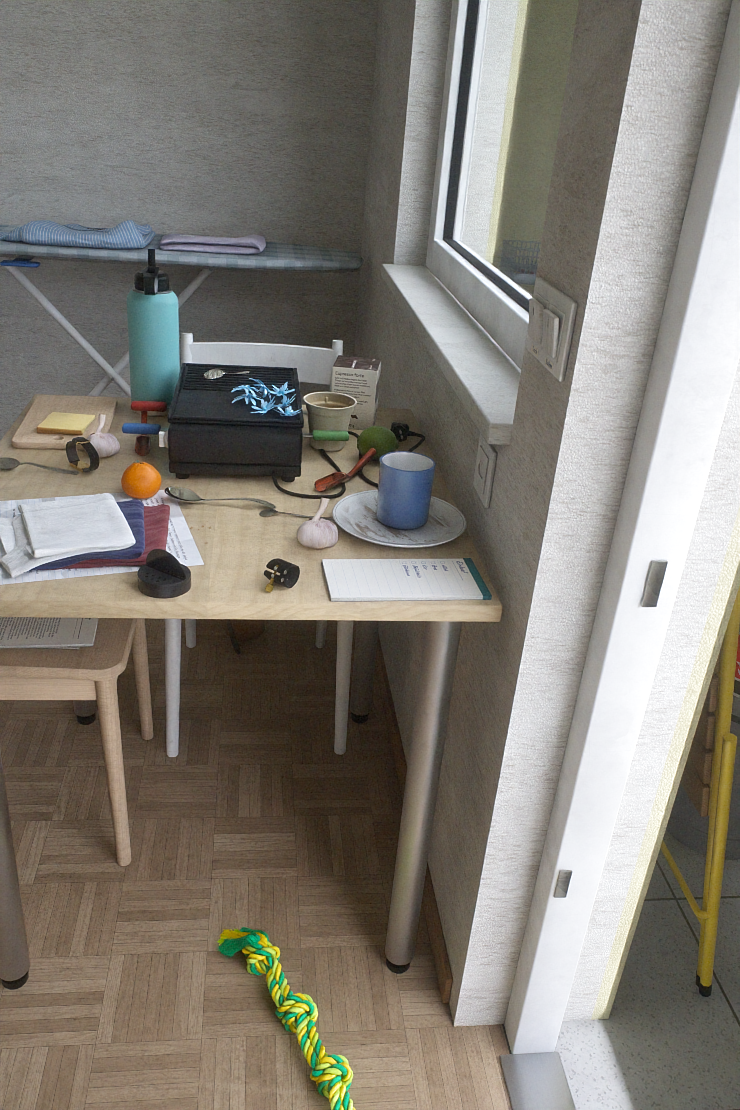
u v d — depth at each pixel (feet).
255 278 9.663
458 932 4.696
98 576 3.765
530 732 3.885
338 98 8.950
